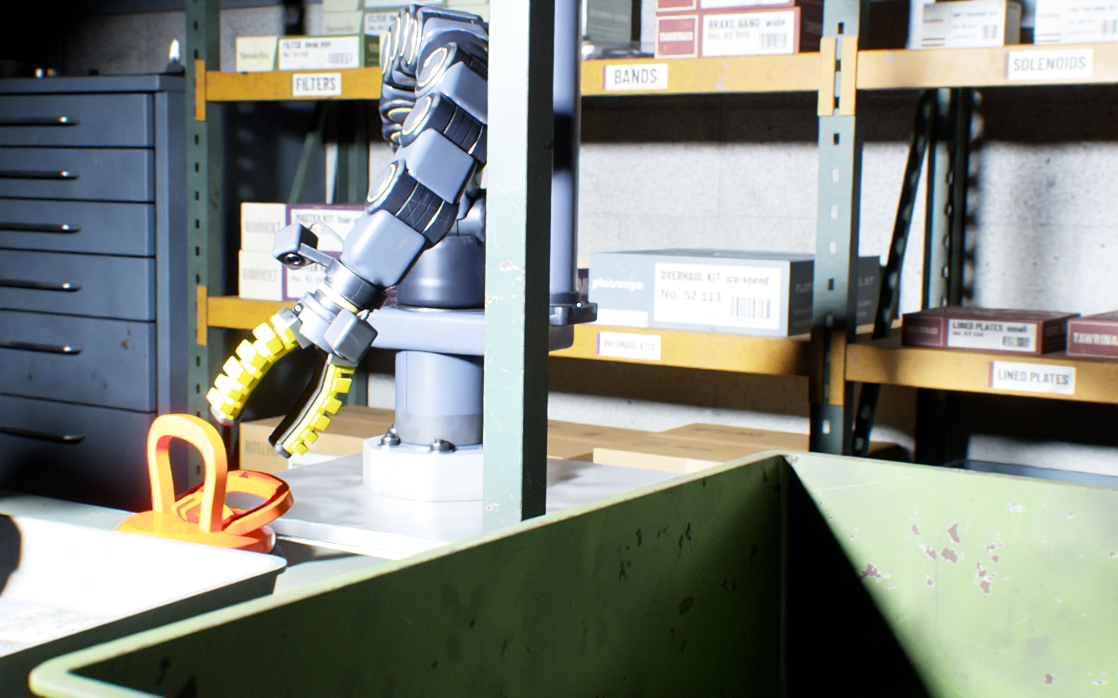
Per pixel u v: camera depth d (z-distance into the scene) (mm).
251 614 612
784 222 2825
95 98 3068
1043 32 2158
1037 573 913
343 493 1636
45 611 909
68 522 1233
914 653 954
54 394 3193
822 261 2293
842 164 2266
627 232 2994
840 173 2269
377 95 2703
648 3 2937
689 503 896
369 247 1081
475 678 733
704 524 912
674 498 882
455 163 1098
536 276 1008
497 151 1002
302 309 1090
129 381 3075
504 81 996
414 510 1558
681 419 2961
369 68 2708
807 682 992
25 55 3836
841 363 2282
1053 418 2595
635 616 851
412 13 1289
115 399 3100
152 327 3048
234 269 3169
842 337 2279
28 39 3826
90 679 549
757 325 2402
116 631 791
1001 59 2134
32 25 3815
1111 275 2530
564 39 1599
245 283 2962
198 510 1100
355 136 3311
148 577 952
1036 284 2594
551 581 783
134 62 3664
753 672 968
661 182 2948
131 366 3069
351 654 661
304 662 637
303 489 1654
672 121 2927
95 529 979
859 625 972
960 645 939
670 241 2947
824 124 2277
